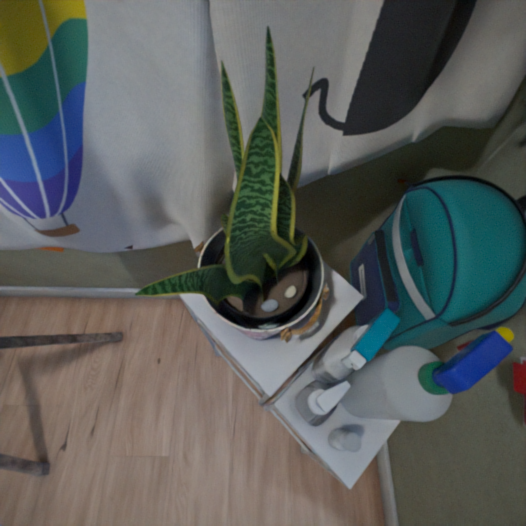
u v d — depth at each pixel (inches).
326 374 19.02
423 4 9.17
